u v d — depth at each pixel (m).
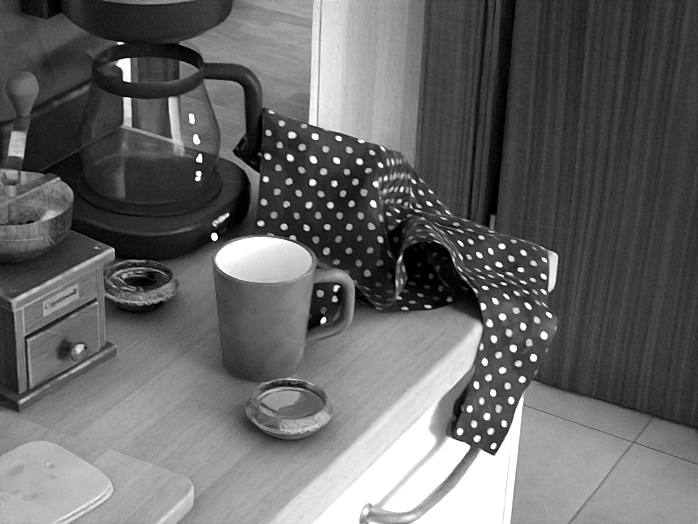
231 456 1.336
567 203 2.947
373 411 1.399
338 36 3.176
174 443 1.348
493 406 1.546
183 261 1.608
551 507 2.811
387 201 1.696
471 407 1.530
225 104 4.200
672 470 2.917
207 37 4.586
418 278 1.594
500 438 1.555
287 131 1.613
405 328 1.517
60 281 1.363
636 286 2.954
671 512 2.812
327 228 1.600
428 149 3.058
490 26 2.893
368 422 1.384
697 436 3.010
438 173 3.068
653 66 2.770
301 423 1.336
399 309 1.539
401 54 3.121
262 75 4.370
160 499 1.257
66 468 1.276
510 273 1.603
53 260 1.383
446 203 3.085
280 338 1.404
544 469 2.905
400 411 1.414
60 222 1.356
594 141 2.874
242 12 4.761
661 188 2.854
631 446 2.975
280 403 1.376
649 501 2.836
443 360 1.474
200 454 1.336
